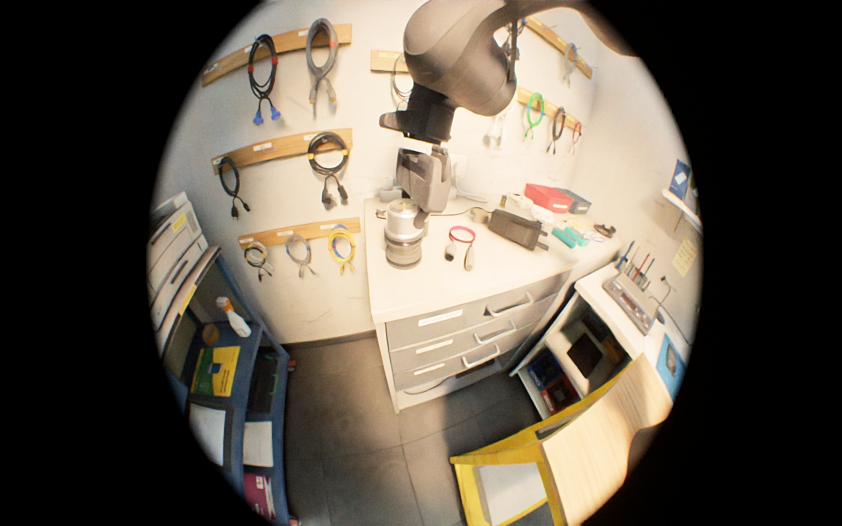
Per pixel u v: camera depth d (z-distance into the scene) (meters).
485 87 0.169
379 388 0.954
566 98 0.647
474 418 0.859
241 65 0.249
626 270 0.597
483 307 0.441
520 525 0.392
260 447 0.479
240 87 0.298
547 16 0.384
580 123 0.691
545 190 0.910
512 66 0.147
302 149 0.487
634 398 0.198
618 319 0.425
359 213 0.707
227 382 0.438
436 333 0.437
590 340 0.749
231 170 0.422
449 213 0.624
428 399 0.854
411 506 0.516
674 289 0.398
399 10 0.342
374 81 0.463
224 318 0.709
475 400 0.937
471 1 0.087
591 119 0.727
